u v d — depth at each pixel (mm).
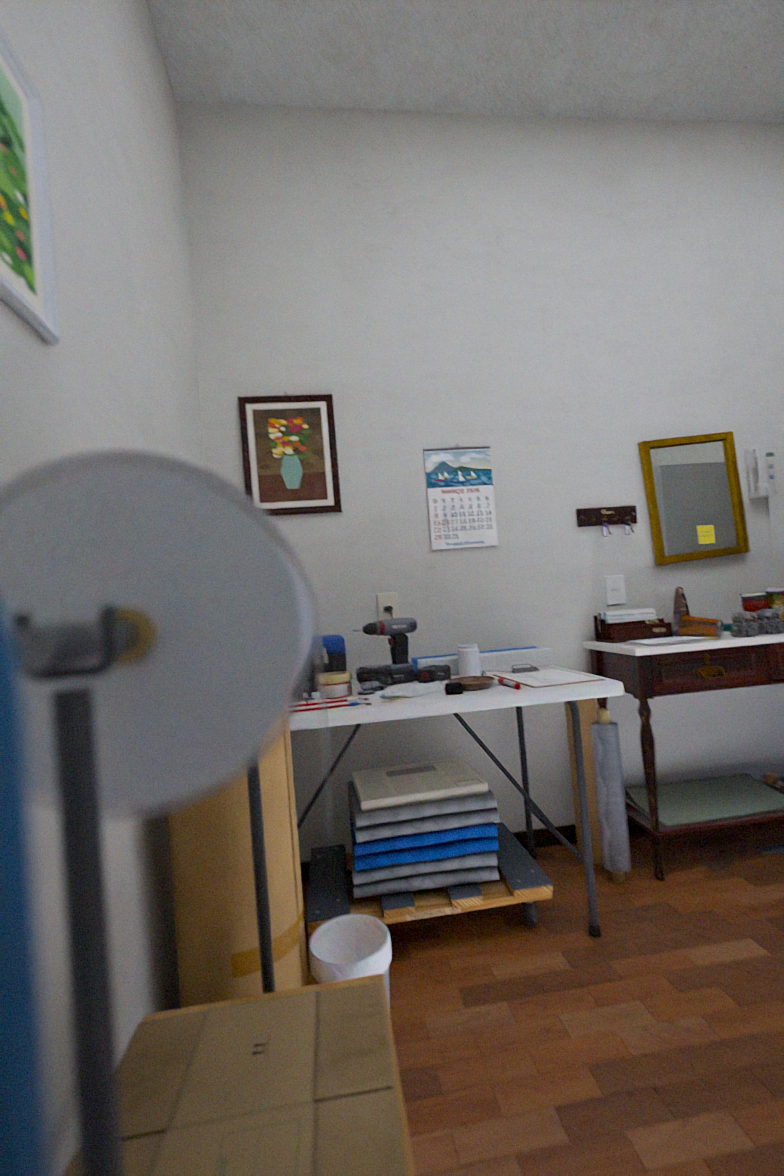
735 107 2256
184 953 1091
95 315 1068
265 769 1111
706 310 2287
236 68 1926
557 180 2217
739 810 1926
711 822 1857
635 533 2220
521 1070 1144
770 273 2330
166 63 1892
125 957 975
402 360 2114
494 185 2182
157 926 1146
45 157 863
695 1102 1048
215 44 1842
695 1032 1206
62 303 927
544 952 1506
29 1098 189
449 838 1586
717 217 2305
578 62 2006
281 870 1125
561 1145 986
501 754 2122
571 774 2017
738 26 1931
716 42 1980
